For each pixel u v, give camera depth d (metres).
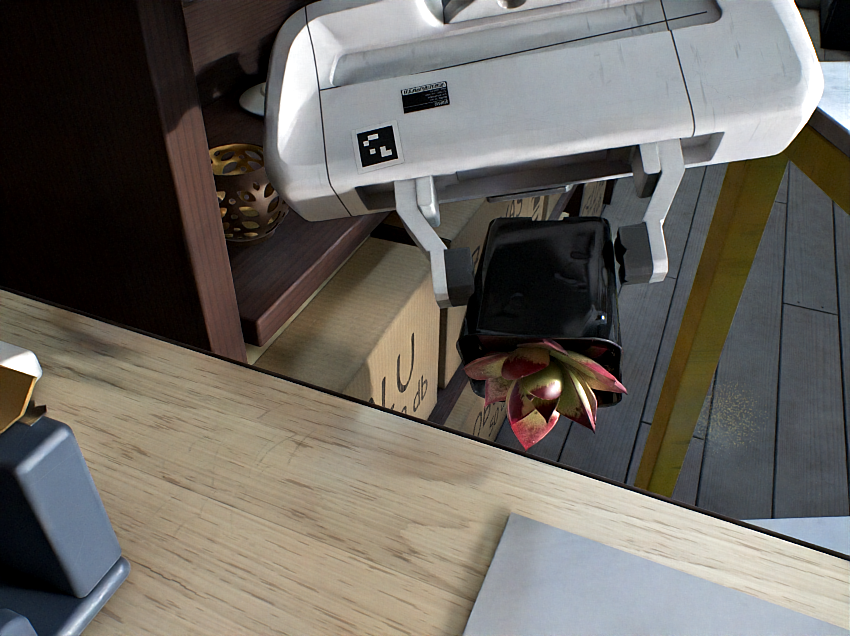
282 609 0.240
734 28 0.251
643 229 0.248
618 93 0.252
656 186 0.262
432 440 0.301
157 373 0.333
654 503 0.277
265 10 0.782
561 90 0.256
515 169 0.280
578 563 0.254
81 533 0.220
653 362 1.716
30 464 0.194
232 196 0.477
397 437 0.303
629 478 1.434
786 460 1.476
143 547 0.259
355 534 0.264
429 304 0.815
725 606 0.242
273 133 0.268
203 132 0.372
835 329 1.826
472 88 0.262
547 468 0.290
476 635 0.233
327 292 0.748
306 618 0.238
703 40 0.252
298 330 0.696
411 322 0.769
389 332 0.710
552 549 0.258
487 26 0.269
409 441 0.301
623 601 0.243
